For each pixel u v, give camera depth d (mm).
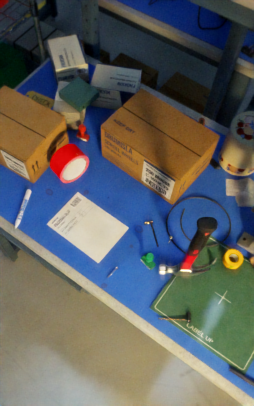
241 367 949
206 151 1050
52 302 1922
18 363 1802
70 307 1910
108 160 1222
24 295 1940
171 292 1033
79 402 1726
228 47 1265
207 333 985
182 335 987
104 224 1124
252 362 956
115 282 1051
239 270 1055
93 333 1854
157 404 1717
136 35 2731
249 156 1092
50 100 1331
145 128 1085
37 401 1731
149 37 2720
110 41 2710
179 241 1099
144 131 1080
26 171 1137
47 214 1144
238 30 1197
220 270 1056
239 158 1114
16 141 1099
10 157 1121
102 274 1061
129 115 1106
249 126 1081
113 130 1084
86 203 1155
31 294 1941
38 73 1389
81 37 2733
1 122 1129
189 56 2633
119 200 1159
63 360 1804
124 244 1098
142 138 1070
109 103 1287
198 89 2059
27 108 1150
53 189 1180
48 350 1824
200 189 1170
